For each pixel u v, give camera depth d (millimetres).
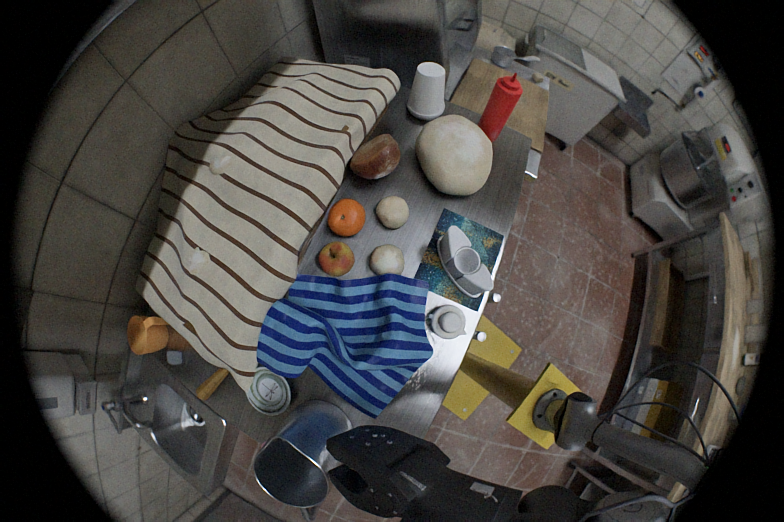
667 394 716
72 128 124
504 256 1359
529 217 1415
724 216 519
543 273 1340
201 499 764
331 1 395
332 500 1028
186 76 294
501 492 143
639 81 864
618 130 1341
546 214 1422
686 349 925
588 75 857
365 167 426
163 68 236
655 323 1025
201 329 321
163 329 397
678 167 843
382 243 463
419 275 449
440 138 439
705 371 120
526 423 447
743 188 385
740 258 471
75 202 181
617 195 1483
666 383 745
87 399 181
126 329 363
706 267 920
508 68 794
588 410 328
